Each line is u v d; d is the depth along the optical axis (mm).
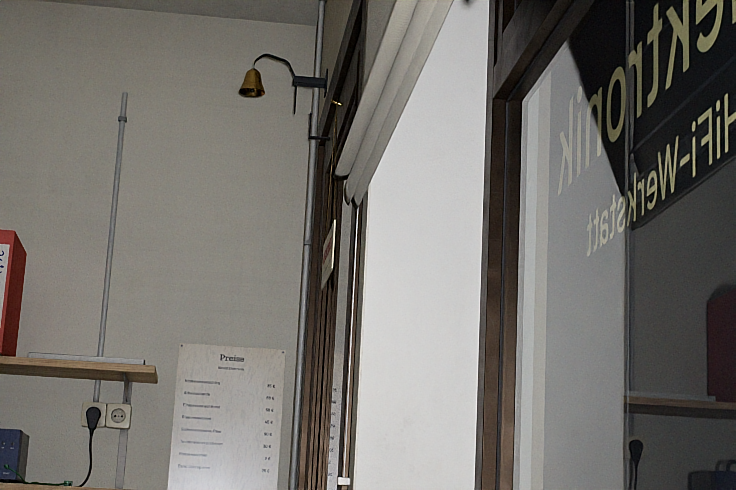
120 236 3832
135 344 3771
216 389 3767
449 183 2219
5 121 3866
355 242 2200
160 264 3828
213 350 3790
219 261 3851
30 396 3705
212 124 3937
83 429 3703
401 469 2107
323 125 3220
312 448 3087
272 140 3948
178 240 3850
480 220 2211
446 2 1370
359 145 2021
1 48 3912
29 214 3815
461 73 2264
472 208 2214
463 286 2183
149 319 3791
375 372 2135
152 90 3938
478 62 2272
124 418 3694
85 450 3691
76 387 3725
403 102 1674
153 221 3853
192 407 3748
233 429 3748
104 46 3950
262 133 3949
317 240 3297
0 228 3797
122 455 3688
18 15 3939
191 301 3816
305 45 4025
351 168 2147
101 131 3893
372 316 2155
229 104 3957
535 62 2018
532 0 1974
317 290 3205
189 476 3706
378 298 2162
